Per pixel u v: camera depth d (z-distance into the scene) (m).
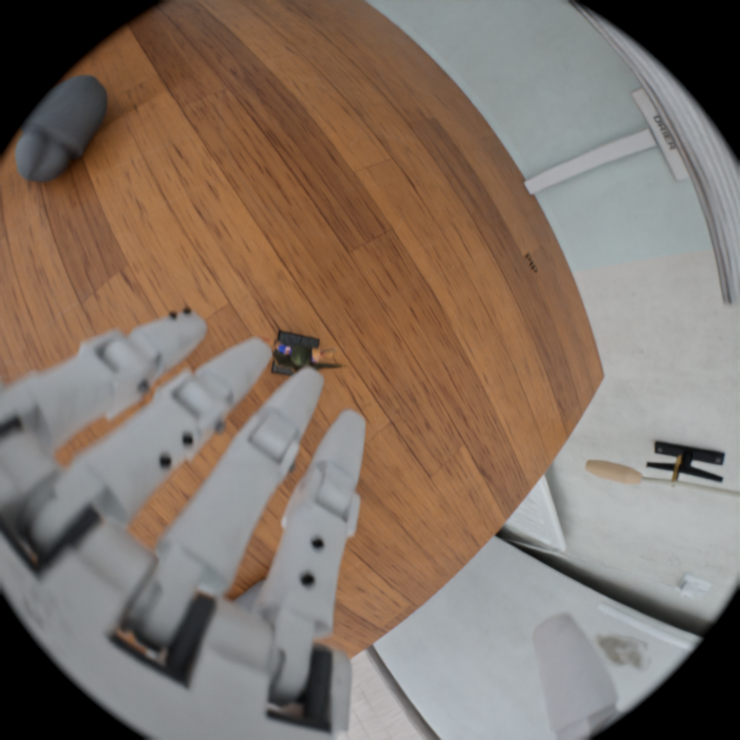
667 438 0.276
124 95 0.111
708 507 0.226
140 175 0.132
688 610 0.282
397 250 0.204
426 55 0.211
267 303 0.173
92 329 0.131
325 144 0.179
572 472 0.505
